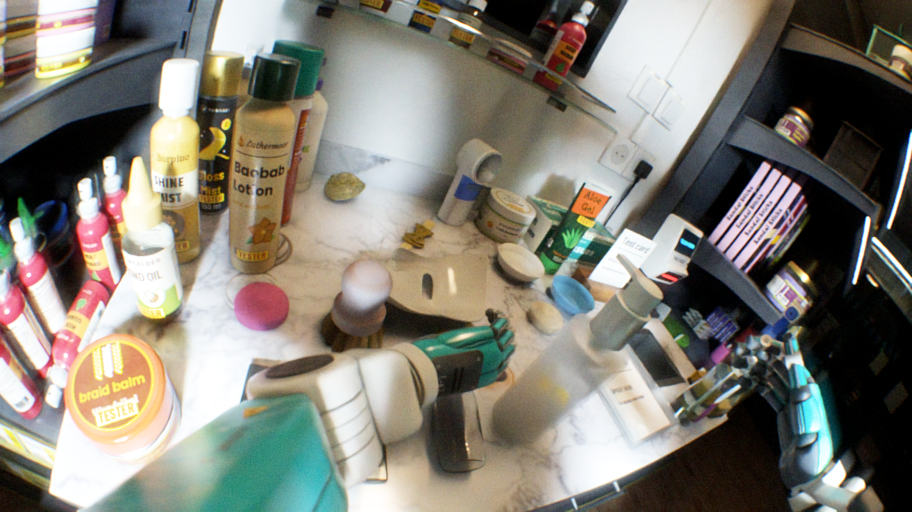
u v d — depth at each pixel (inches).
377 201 21.10
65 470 3.10
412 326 14.13
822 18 14.36
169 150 7.63
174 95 6.82
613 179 28.75
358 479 5.02
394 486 8.56
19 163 6.71
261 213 10.56
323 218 17.18
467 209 22.49
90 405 4.08
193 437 2.91
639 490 51.04
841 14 13.50
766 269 25.91
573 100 22.46
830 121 22.92
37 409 4.45
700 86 23.54
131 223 6.04
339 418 5.01
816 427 4.56
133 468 4.84
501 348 9.12
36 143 7.16
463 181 20.82
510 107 21.81
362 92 18.46
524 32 17.59
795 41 15.40
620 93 22.79
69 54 3.27
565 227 21.48
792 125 18.18
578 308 19.23
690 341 35.86
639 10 18.05
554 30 17.81
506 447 11.27
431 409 11.33
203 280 10.62
